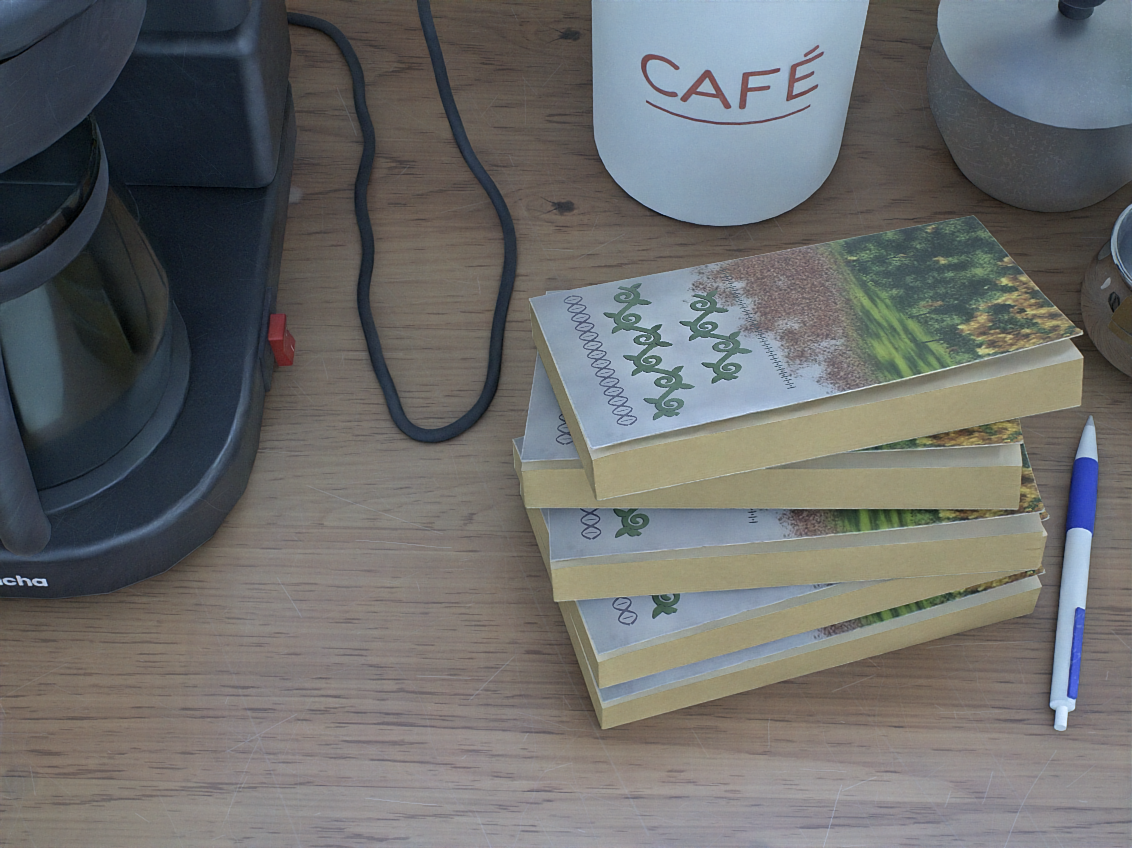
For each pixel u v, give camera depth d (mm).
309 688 870
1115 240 918
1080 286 977
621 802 845
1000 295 826
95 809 842
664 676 849
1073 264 983
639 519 825
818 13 890
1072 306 971
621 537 819
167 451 880
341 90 1033
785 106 930
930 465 801
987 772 853
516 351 956
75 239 787
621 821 841
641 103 942
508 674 874
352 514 912
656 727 862
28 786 847
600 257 983
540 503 823
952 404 794
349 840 836
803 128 949
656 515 826
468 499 916
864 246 868
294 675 873
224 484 883
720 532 817
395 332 960
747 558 818
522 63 1043
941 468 800
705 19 884
